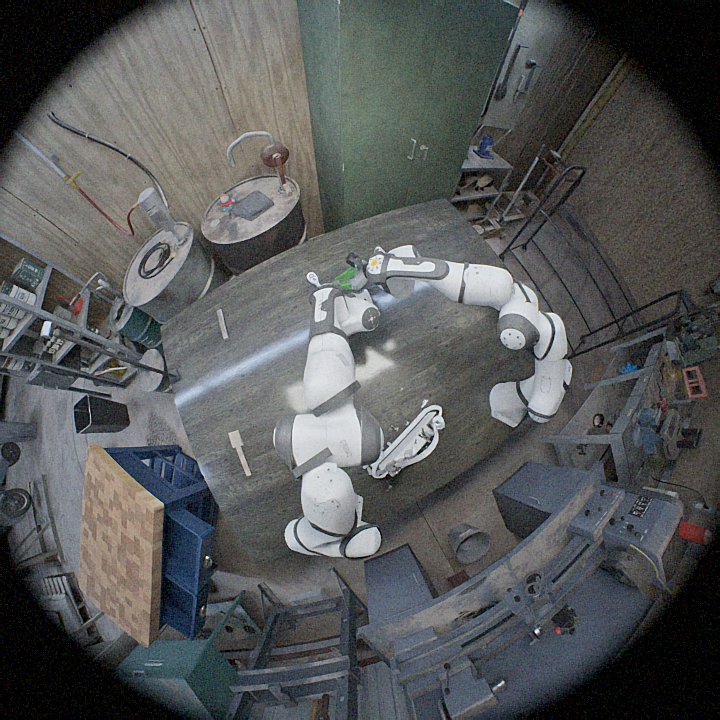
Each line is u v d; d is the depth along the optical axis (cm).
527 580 52.7
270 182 112.6
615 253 212.2
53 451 129.6
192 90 46.8
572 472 93.3
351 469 86.7
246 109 70.6
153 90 37.2
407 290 73.9
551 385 54.2
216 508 131.1
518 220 222.4
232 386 94.6
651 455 63.9
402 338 101.1
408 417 92.4
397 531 139.1
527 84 76.3
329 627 107.1
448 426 91.3
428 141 95.1
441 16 28.0
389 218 119.8
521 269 200.3
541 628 31.1
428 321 103.3
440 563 128.9
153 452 115.7
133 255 107.2
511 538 131.1
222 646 87.7
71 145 31.8
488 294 52.1
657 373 75.3
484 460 153.1
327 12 26.8
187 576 65.5
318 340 53.6
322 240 114.7
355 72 48.1
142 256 100.6
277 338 100.5
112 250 90.8
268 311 103.9
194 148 75.8
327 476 39.2
